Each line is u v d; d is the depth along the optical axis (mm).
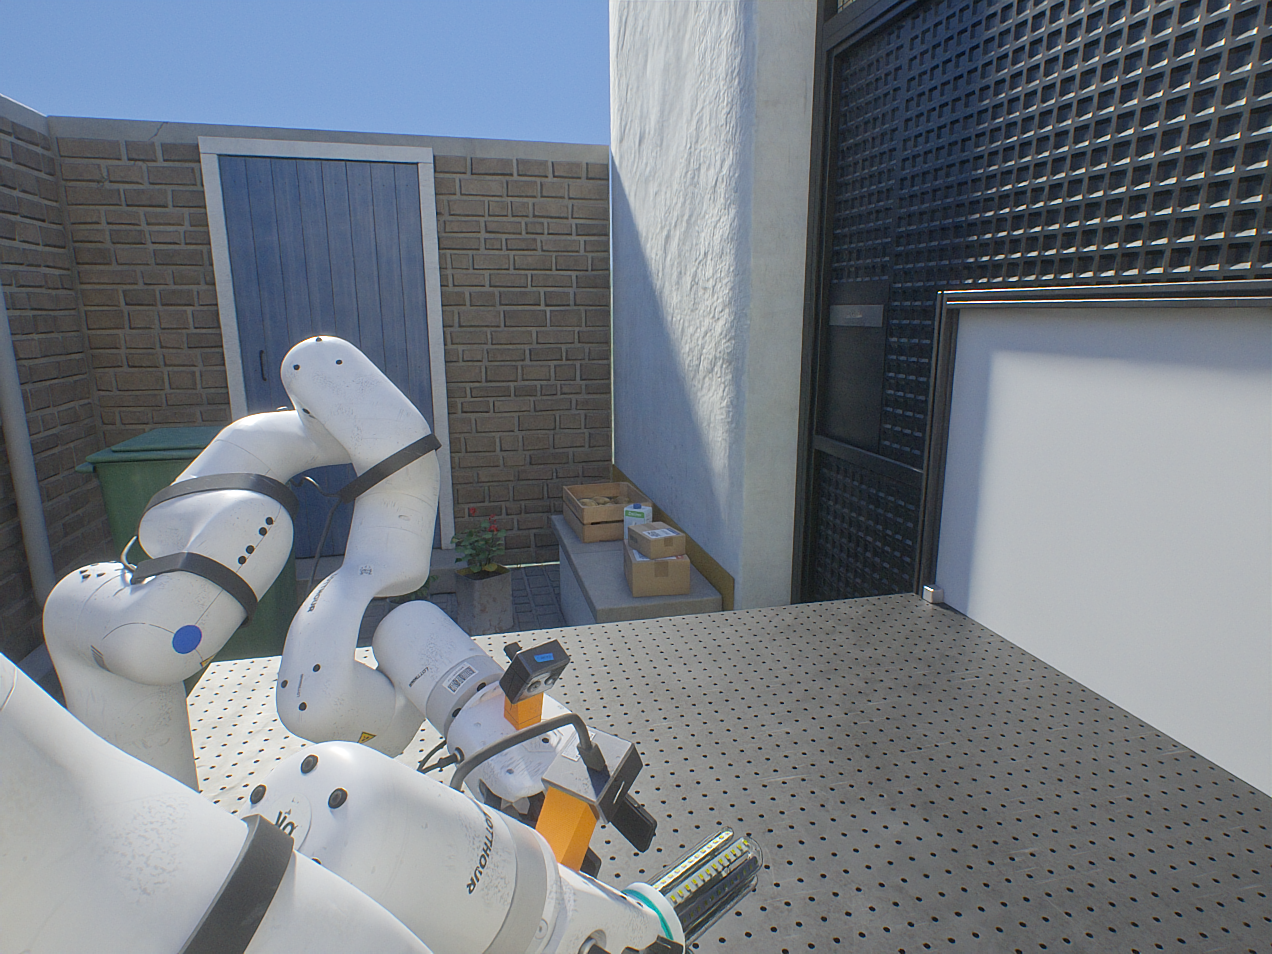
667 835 810
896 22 1742
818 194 2079
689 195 2613
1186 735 972
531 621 3414
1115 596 1068
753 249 2134
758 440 2262
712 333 2462
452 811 317
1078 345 1107
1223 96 1026
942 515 1445
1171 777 909
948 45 1578
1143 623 1025
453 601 3641
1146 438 1006
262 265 3498
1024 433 1223
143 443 2440
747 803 862
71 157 3275
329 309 3607
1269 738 870
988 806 857
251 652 2624
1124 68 1172
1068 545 1146
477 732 597
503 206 3737
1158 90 1123
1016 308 1226
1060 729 1014
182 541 712
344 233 3553
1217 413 910
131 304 3442
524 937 343
